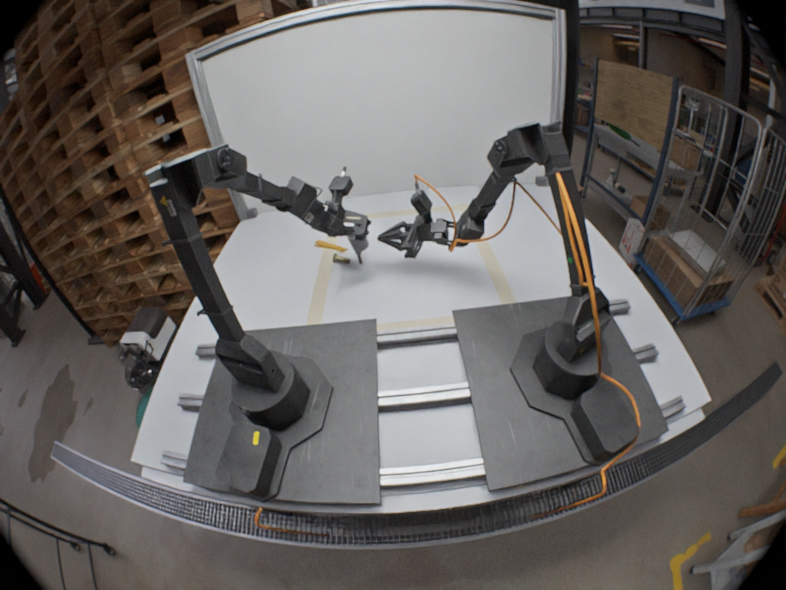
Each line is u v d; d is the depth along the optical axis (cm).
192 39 70.6
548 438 41.6
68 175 96.7
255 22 69.4
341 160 107.6
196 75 72.6
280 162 106.0
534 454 40.2
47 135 71.2
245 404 43.6
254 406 43.3
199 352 63.9
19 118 50.6
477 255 82.9
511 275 75.6
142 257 133.9
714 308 133.6
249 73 79.4
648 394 42.0
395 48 78.3
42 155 73.5
